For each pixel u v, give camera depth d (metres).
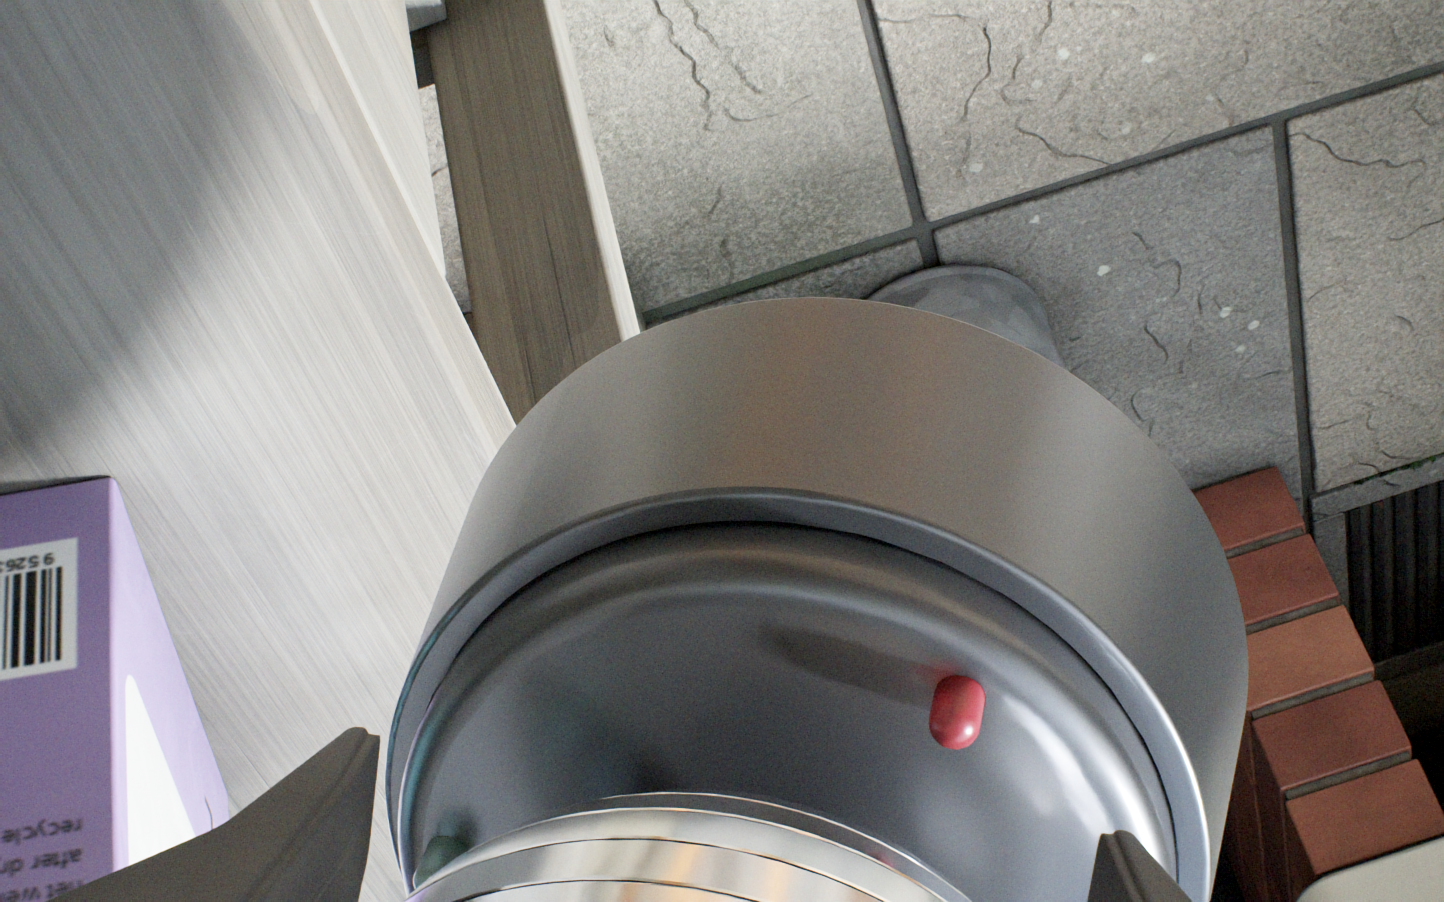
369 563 0.381
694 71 1.391
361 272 0.334
